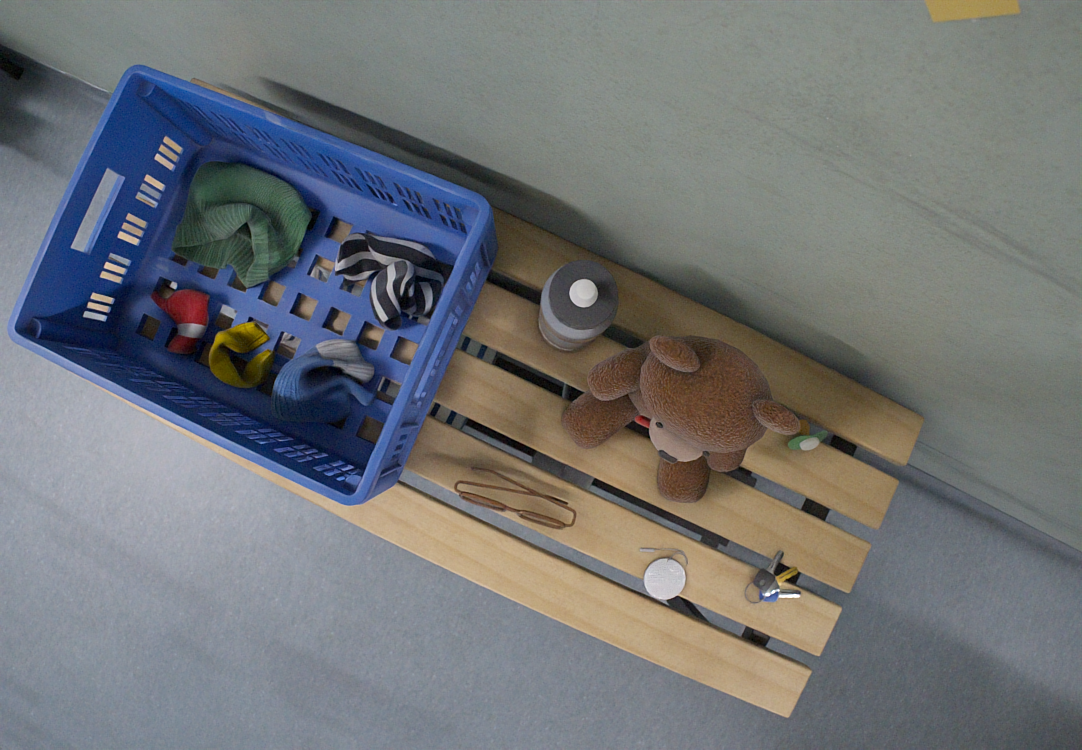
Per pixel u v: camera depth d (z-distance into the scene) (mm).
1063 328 407
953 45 240
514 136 558
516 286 1208
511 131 550
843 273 511
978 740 1176
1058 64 221
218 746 1163
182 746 1162
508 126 542
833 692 1179
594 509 736
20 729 1158
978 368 554
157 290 739
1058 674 1184
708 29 307
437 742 1169
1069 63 218
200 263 728
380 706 1171
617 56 368
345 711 1169
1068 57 216
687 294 788
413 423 699
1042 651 1186
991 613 1189
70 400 1191
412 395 587
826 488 739
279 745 1165
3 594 1171
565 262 748
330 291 732
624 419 693
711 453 646
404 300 701
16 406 1190
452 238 736
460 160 686
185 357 727
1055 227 314
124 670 1168
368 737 1168
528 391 741
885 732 1176
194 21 601
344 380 696
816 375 745
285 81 672
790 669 729
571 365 743
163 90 611
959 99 267
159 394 608
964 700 1180
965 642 1186
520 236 749
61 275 606
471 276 734
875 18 248
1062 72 224
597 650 1180
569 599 730
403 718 1170
